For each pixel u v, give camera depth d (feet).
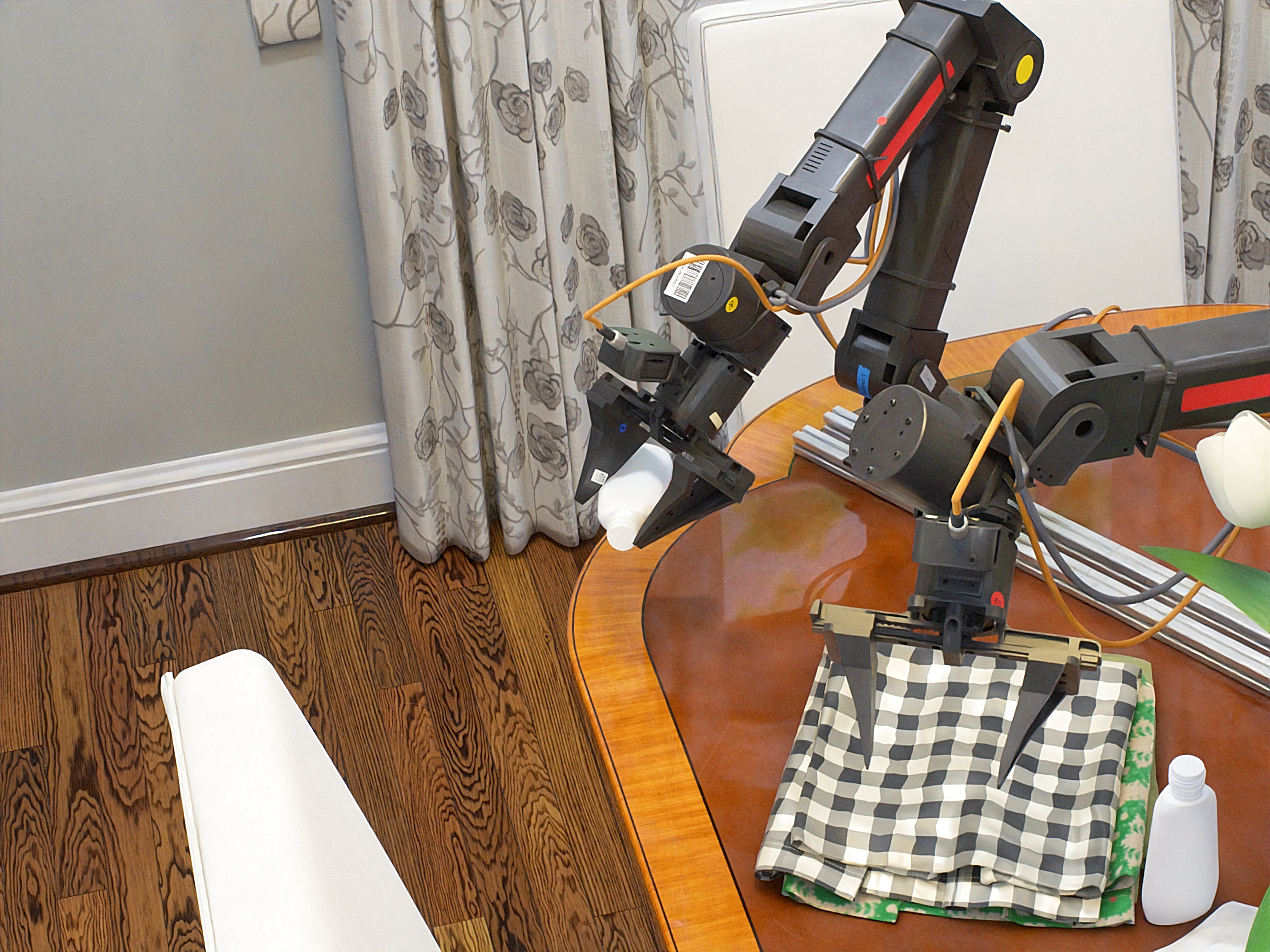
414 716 11.004
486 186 10.823
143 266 11.231
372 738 10.912
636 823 6.771
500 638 11.370
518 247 11.028
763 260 6.963
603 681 7.217
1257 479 5.294
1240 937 6.264
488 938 9.979
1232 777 6.769
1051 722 6.813
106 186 10.996
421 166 10.755
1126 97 8.914
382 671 11.245
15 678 11.358
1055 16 8.796
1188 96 11.396
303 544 11.980
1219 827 6.631
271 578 11.797
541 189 10.868
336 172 11.195
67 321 11.291
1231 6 11.150
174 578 11.841
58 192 10.963
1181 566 5.574
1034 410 5.413
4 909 10.260
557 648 11.299
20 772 10.880
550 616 11.466
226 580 11.806
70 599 11.767
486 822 10.477
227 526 11.962
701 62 8.705
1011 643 5.435
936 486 5.404
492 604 11.556
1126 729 6.755
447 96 10.851
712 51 8.672
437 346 11.249
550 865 10.265
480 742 10.852
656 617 7.419
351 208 11.302
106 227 11.096
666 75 10.795
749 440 8.058
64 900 10.278
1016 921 6.393
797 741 6.830
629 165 10.878
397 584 11.708
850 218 6.997
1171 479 7.774
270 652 11.390
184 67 10.791
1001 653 5.432
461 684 11.147
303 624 11.527
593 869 10.234
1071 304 9.106
